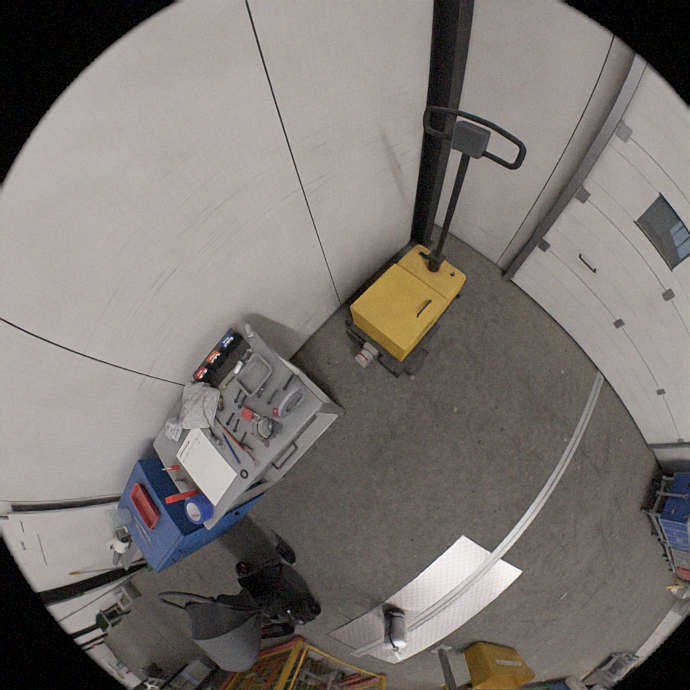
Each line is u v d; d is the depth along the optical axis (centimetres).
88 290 31.2
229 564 131.2
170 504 67.5
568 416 152.6
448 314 180.3
